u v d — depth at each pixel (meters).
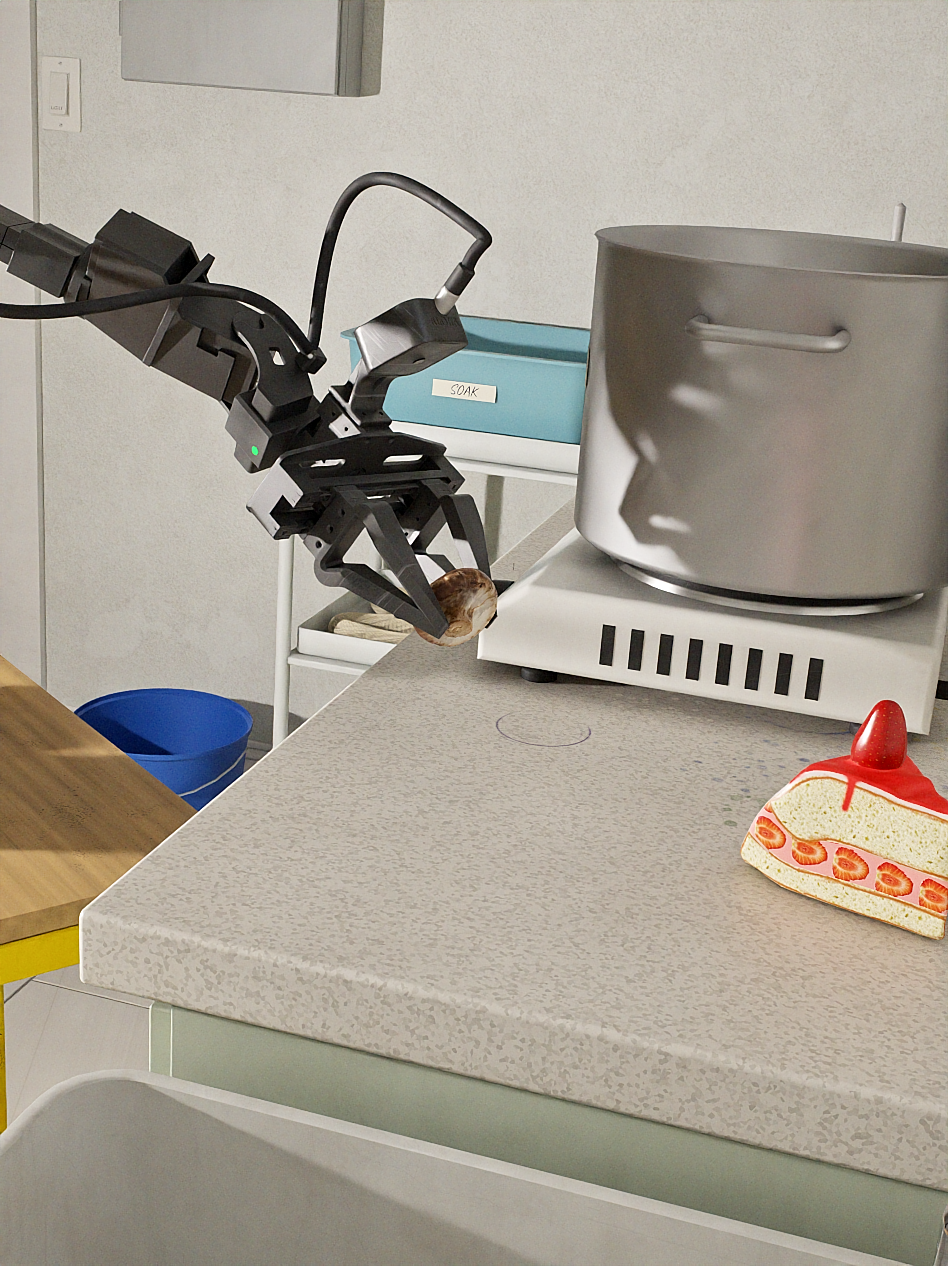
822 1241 0.676
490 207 2.540
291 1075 0.734
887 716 0.772
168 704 2.803
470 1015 0.692
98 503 2.901
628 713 1.019
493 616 0.922
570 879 0.801
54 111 2.695
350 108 2.562
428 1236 0.681
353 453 0.914
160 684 2.968
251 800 0.862
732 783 0.926
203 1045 0.745
